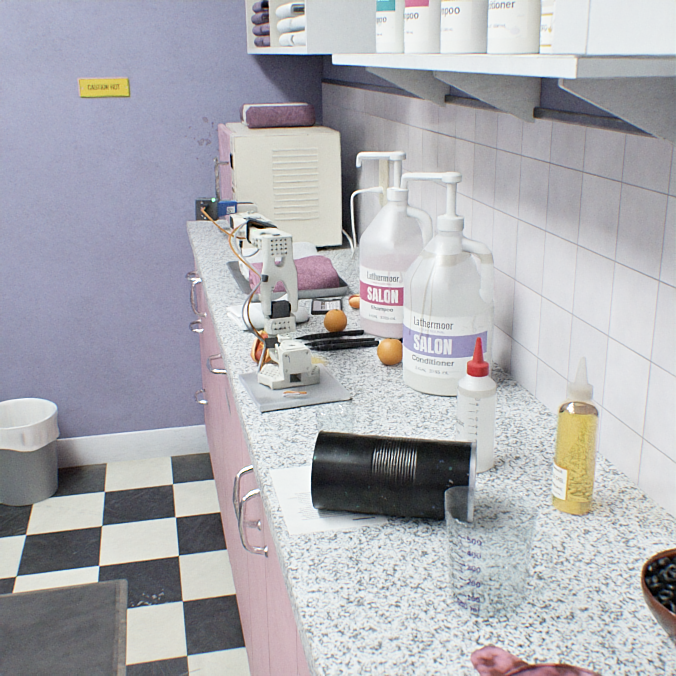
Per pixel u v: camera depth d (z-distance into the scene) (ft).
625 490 3.815
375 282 5.758
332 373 5.240
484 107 5.198
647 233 3.618
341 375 5.206
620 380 3.924
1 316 9.922
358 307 6.467
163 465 10.586
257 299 6.694
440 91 5.849
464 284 4.778
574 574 3.214
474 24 4.371
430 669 2.733
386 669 2.736
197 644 7.383
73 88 9.364
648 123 3.188
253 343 5.506
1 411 9.982
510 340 5.121
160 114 9.634
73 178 9.640
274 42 7.844
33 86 9.274
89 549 8.818
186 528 9.181
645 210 3.619
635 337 3.772
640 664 2.742
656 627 2.915
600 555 3.331
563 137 4.277
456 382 4.821
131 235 9.961
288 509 3.694
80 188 9.688
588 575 3.206
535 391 4.832
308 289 6.801
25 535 9.090
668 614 2.692
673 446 3.553
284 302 5.030
